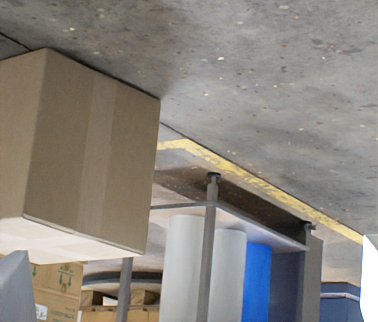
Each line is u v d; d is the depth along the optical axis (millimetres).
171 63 2955
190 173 4091
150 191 3166
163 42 2809
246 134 3536
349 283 6158
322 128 3401
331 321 6281
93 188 2974
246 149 3707
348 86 3007
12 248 3194
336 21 2577
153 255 5871
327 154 3678
